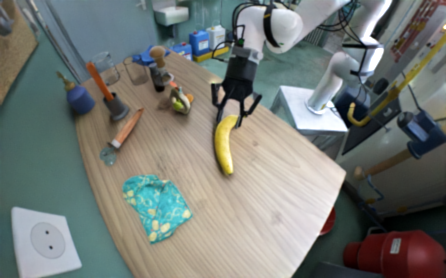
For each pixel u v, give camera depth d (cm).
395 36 134.1
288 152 34.8
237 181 30.6
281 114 161.9
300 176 31.1
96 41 120.3
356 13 28.4
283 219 25.8
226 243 23.5
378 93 115.2
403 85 44.5
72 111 41.7
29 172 13.0
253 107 33.9
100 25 112.5
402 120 44.1
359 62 35.8
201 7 189.6
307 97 72.5
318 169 32.1
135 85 49.1
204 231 24.7
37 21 34.0
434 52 25.6
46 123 22.9
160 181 27.3
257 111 42.5
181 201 27.2
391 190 71.8
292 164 32.9
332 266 64.3
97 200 26.3
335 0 19.8
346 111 98.4
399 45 86.6
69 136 31.3
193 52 220.8
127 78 52.1
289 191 29.2
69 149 28.1
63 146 26.1
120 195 27.5
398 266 33.8
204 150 34.7
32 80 22.4
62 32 90.9
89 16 98.6
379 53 29.1
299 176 31.1
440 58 29.0
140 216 24.8
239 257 22.0
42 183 14.6
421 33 57.6
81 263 12.3
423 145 37.8
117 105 36.8
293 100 70.2
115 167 31.1
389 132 61.4
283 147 35.6
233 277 19.9
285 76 210.6
